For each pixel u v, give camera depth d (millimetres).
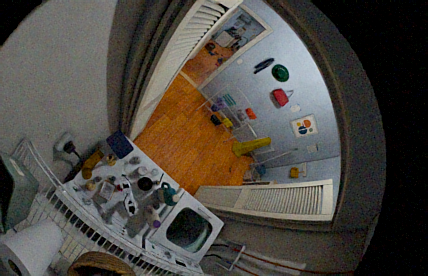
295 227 639
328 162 1386
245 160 2989
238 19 2488
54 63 164
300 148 1930
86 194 751
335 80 81
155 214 784
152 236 916
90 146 924
